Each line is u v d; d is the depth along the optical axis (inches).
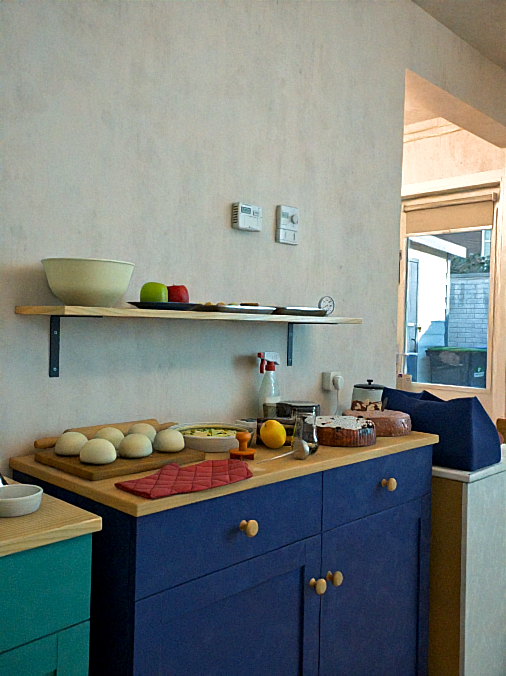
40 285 58.27
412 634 72.01
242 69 76.27
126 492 45.48
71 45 59.90
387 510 66.89
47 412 59.18
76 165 60.58
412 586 71.75
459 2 103.95
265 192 79.89
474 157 152.27
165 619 45.45
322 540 58.74
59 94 59.14
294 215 82.12
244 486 50.13
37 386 58.38
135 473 51.24
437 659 75.19
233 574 50.33
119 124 63.93
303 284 85.99
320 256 88.52
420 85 110.52
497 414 148.16
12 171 56.09
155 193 67.42
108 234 63.35
